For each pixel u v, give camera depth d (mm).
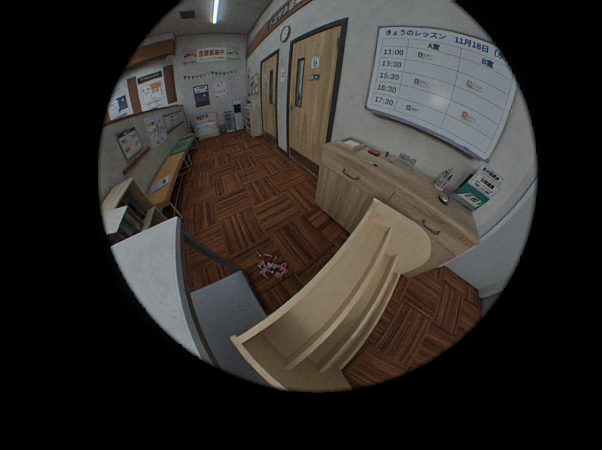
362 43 658
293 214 1283
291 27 1034
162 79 1147
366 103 904
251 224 1091
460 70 274
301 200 1469
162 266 101
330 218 1290
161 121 1019
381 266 489
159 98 1358
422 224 523
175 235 182
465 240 308
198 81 2073
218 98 2868
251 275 691
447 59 301
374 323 294
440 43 269
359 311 307
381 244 436
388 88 715
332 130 1333
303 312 233
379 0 305
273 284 673
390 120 825
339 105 1133
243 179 1648
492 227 293
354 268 374
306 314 228
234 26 1483
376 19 447
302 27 932
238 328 253
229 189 1435
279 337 150
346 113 1113
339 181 961
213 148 2429
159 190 661
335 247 1011
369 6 391
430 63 402
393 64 591
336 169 941
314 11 699
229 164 1928
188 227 831
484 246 353
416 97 593
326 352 155
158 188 669
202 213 1031
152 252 106
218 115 3176
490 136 271
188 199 1118
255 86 2641
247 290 467
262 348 91
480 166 302
